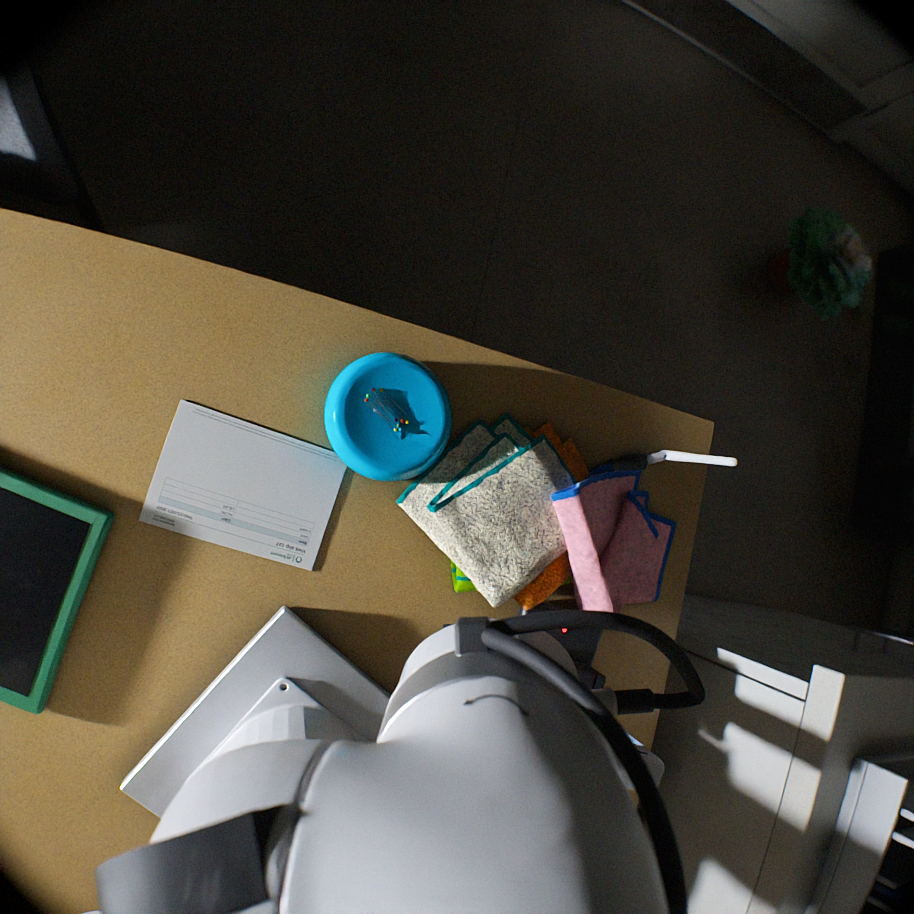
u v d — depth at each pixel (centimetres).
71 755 39.8
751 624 94.4
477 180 129.8
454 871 9.0
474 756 12.0
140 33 103.2
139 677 41.8
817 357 169.4
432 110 125.8
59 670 39.7
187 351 43.0
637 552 55.5
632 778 13.2
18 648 37.6
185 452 42.9
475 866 9.1
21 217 38.3
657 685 58.5
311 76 116.2
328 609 46.9
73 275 39.9
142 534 41.9
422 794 10.8
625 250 143.9
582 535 48.7
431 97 125.7
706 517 153.4
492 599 48.6
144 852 9.5
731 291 156.6
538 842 9.5
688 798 59.7
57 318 39.6
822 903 45.0
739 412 157.5
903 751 50.6
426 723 13.9
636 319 145.1
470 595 51.2
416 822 10.0
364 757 12.1
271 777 11.2
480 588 48.5
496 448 49.8
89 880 39.7
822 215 142.9
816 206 170.6
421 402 46.3
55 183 46.1
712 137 155.0
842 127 167.1
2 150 40.8
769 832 48.8
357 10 119.3
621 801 11.4
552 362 136.7
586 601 52.1
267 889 9.2
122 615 41.4
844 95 152.7
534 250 134.9
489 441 50.4
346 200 119.4
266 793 10.8
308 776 11.4
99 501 40.8
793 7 128.4
